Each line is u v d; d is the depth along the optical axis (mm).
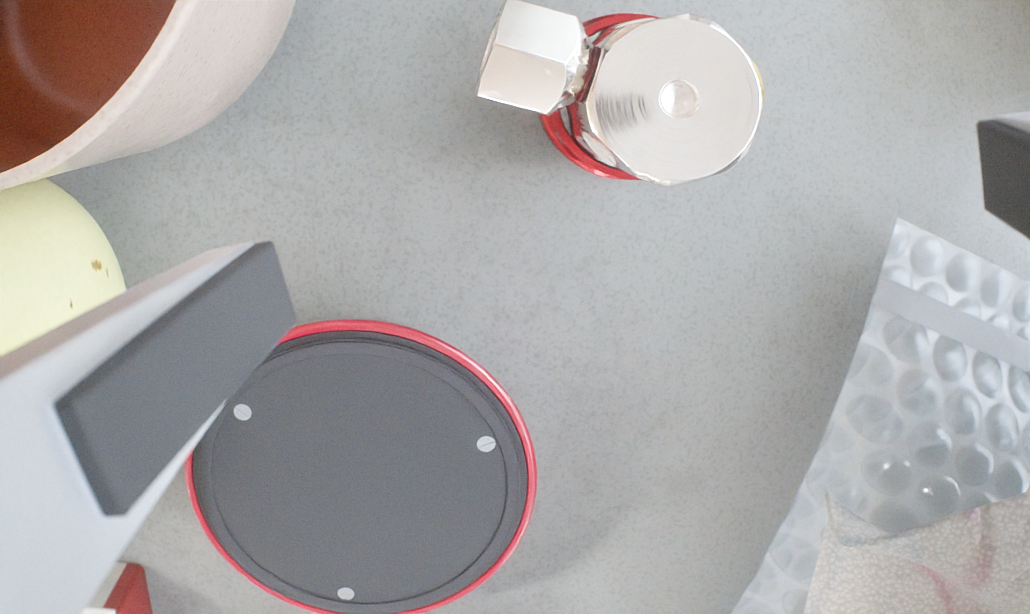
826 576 159
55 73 172
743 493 217
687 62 134
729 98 136
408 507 171
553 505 213
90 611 182
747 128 137
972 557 132
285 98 181
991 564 130
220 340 61
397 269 194
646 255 198
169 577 209
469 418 166
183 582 209
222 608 212
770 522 220
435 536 173
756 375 209
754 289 203
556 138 173
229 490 166
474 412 166
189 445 58
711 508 217
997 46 193
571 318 201
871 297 207
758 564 224
